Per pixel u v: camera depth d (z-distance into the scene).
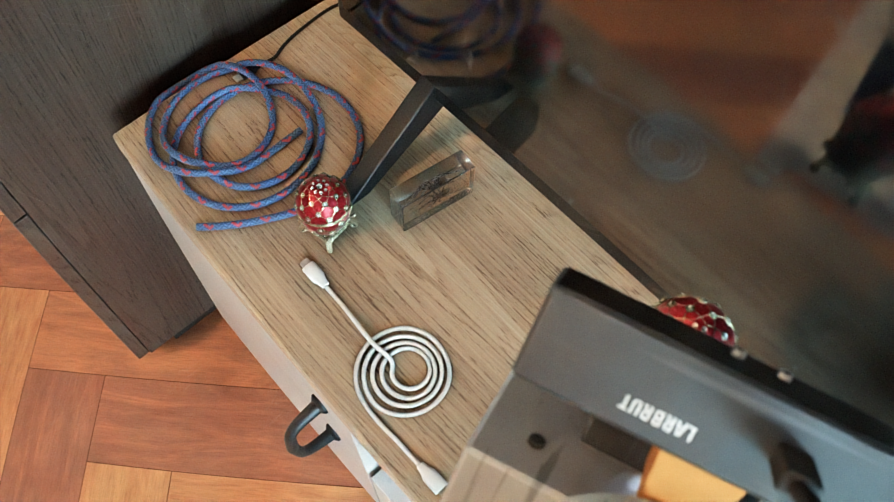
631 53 0.409
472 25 0.516
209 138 0.689
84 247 0.826
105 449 1.058
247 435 1.076
